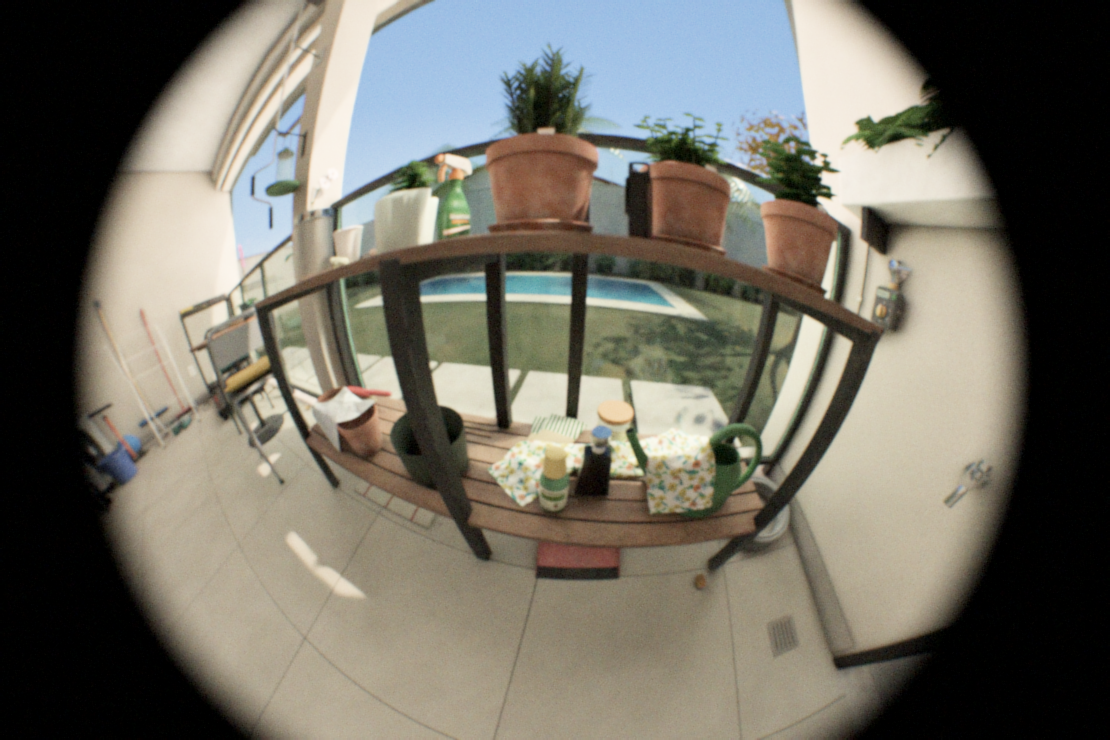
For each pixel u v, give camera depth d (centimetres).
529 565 59.3
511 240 21.7
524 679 24.8
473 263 43.7
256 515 37.6
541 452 63.1
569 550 64.1
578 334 67.0
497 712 15.1
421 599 42.3
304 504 55.8
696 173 23.9
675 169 25.2
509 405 75.1
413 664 22.4
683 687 17.0
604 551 63.1
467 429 75.3
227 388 37.1
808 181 16.8
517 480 58.0
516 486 57.0
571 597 49.3
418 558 55.2
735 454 43.9
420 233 33.6
